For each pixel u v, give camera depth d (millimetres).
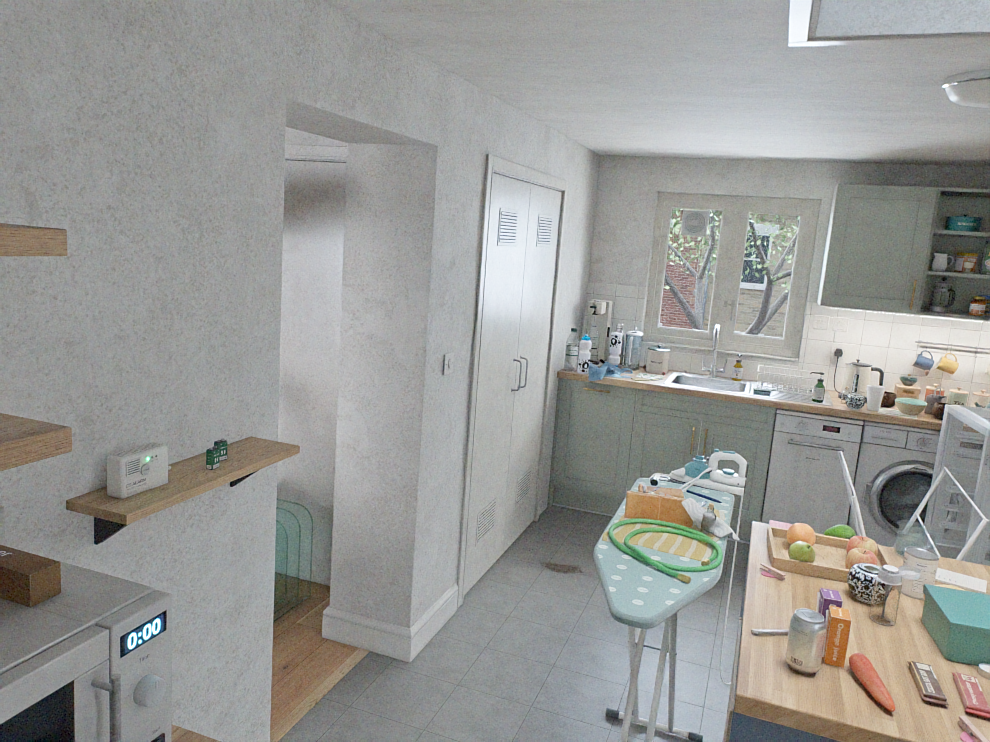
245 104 1767
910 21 1903
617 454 4738
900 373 4625
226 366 1820
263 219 1880
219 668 1946
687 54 2275
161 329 1611
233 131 1741
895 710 1427
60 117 1332
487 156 3188
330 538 3609
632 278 5124
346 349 3000
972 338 4468
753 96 2823
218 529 1870
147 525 1646
